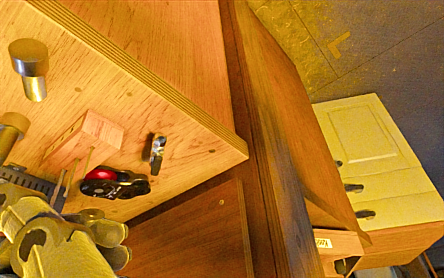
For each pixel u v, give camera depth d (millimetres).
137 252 473
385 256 1361
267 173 390
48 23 243
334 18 1207
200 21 607
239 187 399
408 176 1218
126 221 574
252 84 515
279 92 831
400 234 1112
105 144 322
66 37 254
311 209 583
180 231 427
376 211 1150
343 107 1549
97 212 166
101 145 323
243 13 772
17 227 114
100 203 502
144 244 471
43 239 105
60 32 250
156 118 344
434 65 1443
